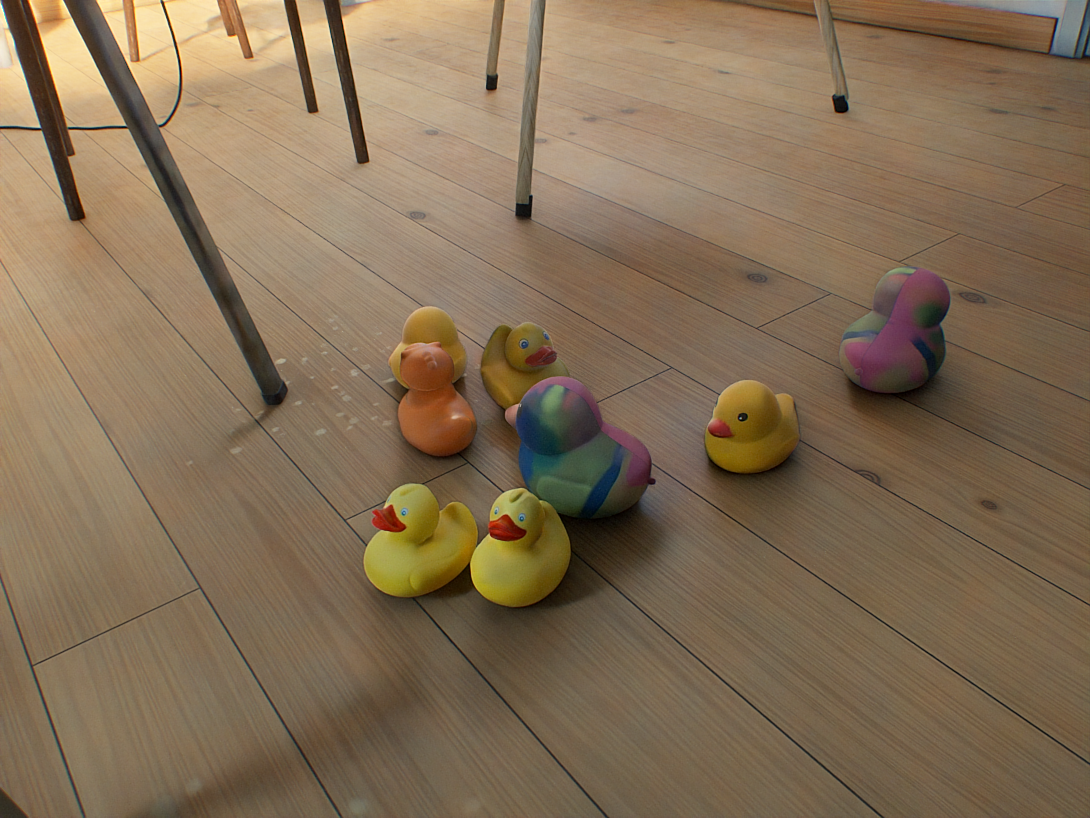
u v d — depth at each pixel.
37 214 1.439
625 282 1.133
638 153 1.522
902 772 0.563
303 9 2.740
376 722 0.614
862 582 0.695
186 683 0.651
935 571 0.701
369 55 2.205
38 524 0.806
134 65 2.253
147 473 0.860
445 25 2.441
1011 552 0.713
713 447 0.806
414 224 1.323
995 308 1.029
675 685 0.626
